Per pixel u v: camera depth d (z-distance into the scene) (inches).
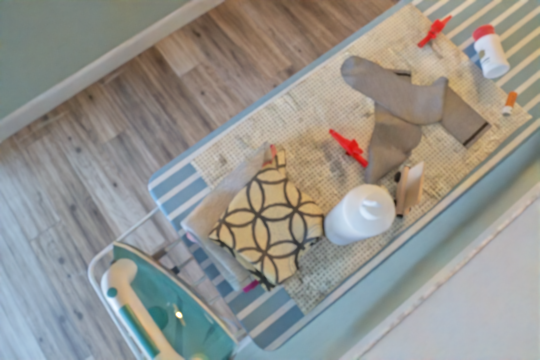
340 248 22.31
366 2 68.36
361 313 23.80
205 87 63.55
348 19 67.31
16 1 44.79
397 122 24.19
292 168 23.78
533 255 13.98
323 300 21.53
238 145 24.22
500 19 26.96
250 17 67.57
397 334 16.59
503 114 24.50
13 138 61.17
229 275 21.20
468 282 16.12
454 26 26.80
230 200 22.27
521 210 19.06
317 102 25.06
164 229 56.72
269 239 21.72
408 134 24.11
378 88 25.17
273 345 20.86
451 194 23.26
